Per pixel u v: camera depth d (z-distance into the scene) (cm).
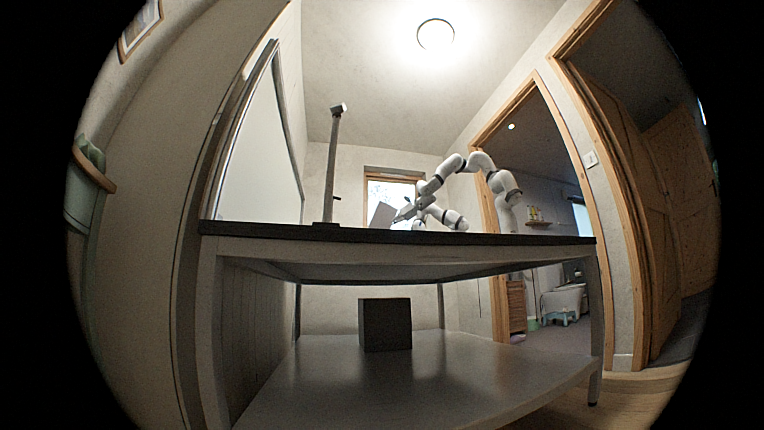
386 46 147.9
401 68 168.9
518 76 154.9
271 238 43.3
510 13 111.2
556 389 48.8
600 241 94.7
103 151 38.1
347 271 107.8
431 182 124.6
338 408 51.3
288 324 179.3
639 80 122.5
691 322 49.4
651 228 75.5
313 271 107.8
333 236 46.1
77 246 24.6
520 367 71.2
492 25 124.0
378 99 202.7
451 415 45.8
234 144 47.9
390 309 127.1
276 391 57.3
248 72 69.0
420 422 43.9
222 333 62.7
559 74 113.3
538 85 133.9
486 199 212.1
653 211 87.0
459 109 215.5
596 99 101.3
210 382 30.6
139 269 37.5
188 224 47.0
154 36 43.1
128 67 36.1
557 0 88.2
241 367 73.5
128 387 23.0
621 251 82.3
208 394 29.4
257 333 99.6
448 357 100.0
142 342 31.9
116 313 30.3
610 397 49.6
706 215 75.3
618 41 95.8
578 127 107.8
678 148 111.8
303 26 123.6
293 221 158.1
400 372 83.2
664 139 131.8
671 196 132.2
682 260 112.6
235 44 67.3
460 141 254.6
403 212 132.1
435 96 199.6
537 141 258.5
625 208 80.1
